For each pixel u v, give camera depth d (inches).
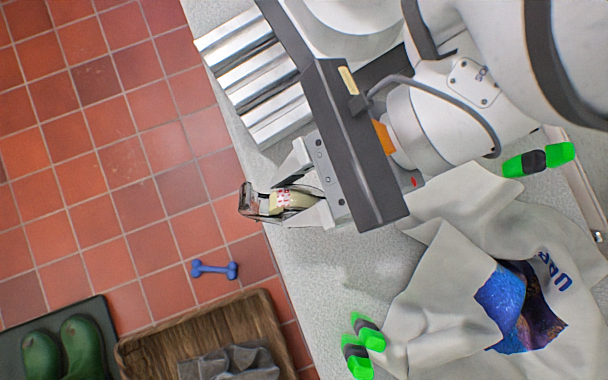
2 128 56.67
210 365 50.41
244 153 21.13
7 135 56.64
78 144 56.43
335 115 11.34
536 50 7.06
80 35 58.05
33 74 57.47
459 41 10.85
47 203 55.59
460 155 11.99
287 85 21.37
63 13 58.39
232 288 54.40
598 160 28.19
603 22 5.79
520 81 8.00
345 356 17.32
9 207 55.54
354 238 20.67
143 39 57.98
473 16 8.32
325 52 19.26
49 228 55.24
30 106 56.99
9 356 53.40
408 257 20.57
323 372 20.05
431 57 11.04
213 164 56.12
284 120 19.68
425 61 11.64
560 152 16.20
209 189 55.76
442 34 10.96
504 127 10.91
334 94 11.48
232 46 20.07
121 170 56.05
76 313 53.18
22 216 55.41
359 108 11.22
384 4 16.69
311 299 20.37
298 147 15.54
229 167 56.07
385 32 17.16
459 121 11.27
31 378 49.88
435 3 9.59
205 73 57.45
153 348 53.34
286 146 21.17
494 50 8.19
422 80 12.02
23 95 57.16
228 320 53.63
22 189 55.79
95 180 55.91
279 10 20.01
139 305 54.18
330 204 14.63
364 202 11.05
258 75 20.20
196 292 54.34
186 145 56.40
